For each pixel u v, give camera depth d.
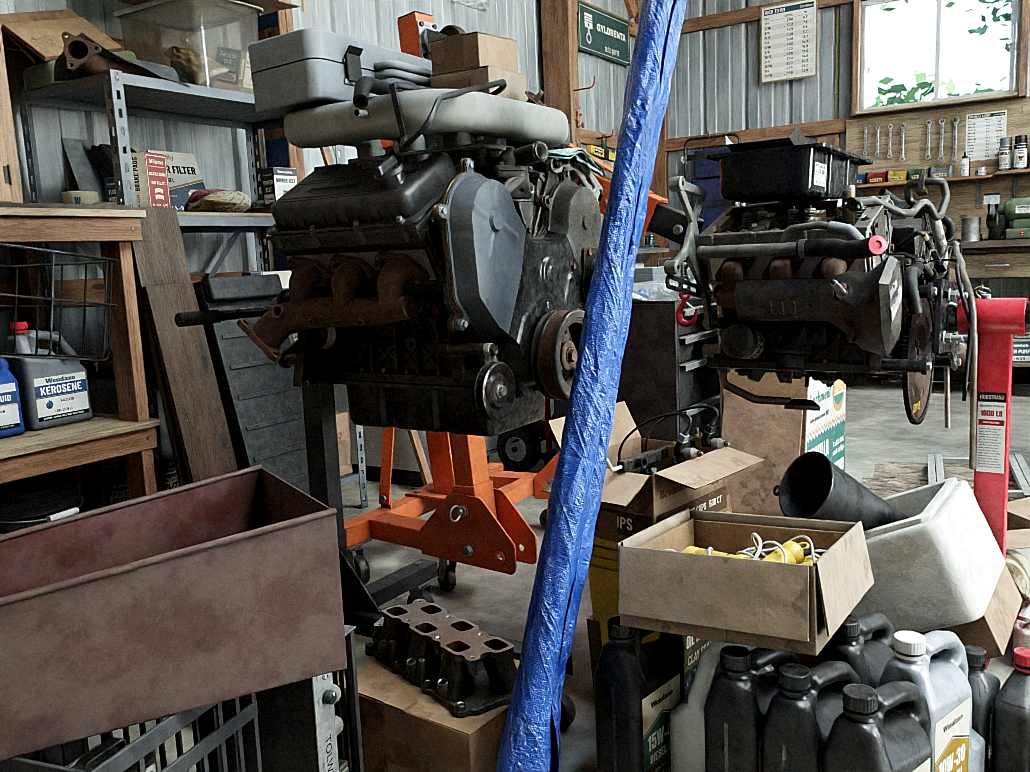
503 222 1.524
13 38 2.675
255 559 1.184
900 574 1.657
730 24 6.219
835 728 1.257
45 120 2.910
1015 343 5.152
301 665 1.230
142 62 2.653
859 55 5.778
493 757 1.532
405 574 2.301
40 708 1.080
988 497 1.898
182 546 1.451
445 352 1.552
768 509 3.078
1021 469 2.966
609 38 6.080
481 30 4.904
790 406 2.087
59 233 2.299
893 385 5.783
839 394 3.453
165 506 1.429
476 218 1.457
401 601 2.504
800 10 5.951
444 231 1.461
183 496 1.444
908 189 2.023
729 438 3.179
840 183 2.051
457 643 1.610
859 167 5.886
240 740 1.284
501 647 1.603
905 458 3.868
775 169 1.900
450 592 2.554
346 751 1.497
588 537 1.458
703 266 2.040
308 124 1.589
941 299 1.805
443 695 1.569
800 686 1.297
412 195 1.489
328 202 1.561
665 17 1.474
